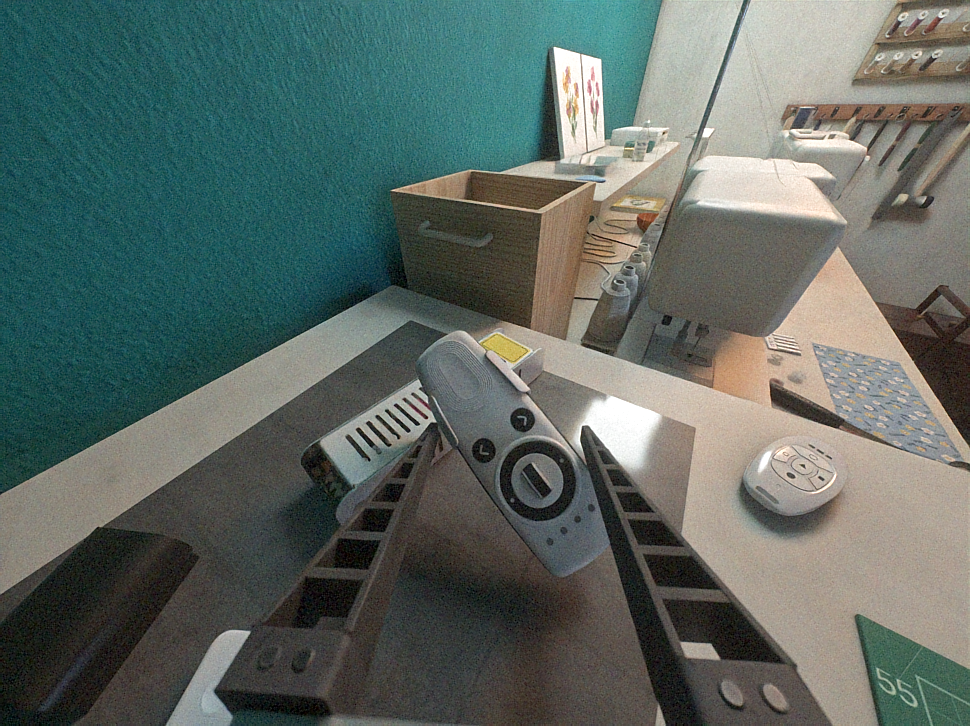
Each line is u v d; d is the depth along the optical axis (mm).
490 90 531
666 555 97
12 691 109
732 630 84
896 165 1073
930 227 1107
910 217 1118
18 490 202
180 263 272
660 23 1172
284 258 343
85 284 232
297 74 297
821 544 173
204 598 156
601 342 584
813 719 63
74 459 219
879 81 1002
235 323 324
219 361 323
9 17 177
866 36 972
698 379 411
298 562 167
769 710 65
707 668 71
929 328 1095
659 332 495
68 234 218
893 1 919
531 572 163
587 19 728
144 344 270
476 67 486
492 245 347
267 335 355
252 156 289
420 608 152
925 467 208
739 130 1222
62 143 204
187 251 273
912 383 533
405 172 440
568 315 530
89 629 124
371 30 340
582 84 766
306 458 186
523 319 382
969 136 972
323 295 397
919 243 1139
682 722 70
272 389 270
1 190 192
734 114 1206
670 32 1178
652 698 128
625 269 571
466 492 196
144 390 281
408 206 380
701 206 315
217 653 131
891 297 1252
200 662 138
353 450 181
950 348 1051
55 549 175
